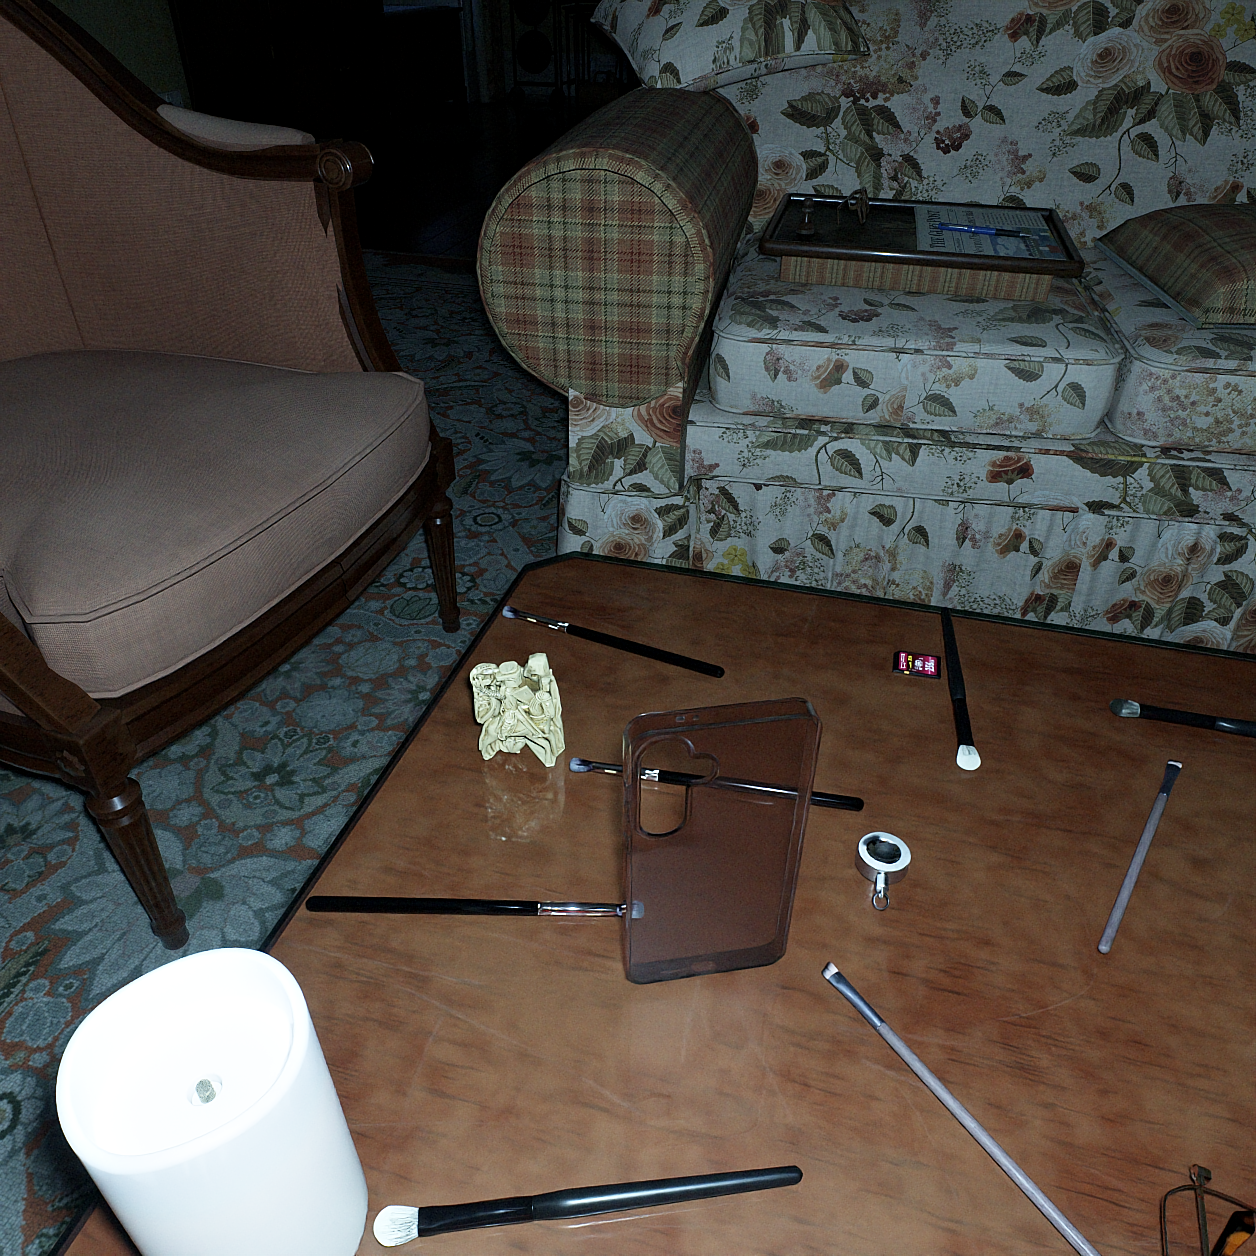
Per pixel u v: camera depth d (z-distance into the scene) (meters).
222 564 0.865
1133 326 1.290
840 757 0.599
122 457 0.947
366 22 4.144
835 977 0.462
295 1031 0.309
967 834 0.548
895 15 1.613
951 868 0.528
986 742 0.611
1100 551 1.313
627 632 0.706
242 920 1.017
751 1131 0.412
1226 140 1.566
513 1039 0.445
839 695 0.649
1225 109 1.552
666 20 1.517
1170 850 0.539
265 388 1.098
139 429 0.996
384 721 1.276
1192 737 0.616
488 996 0.463
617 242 1.147
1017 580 1.354
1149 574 1.329
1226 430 1.217
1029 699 0.646
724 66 1.515
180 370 1.146
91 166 1.182
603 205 1.128
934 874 0.525
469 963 0.478
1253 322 1.224
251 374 1.146
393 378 1.175
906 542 1.363
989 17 1.572
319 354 1.243
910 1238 0.378
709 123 1.402
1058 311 1.313
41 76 1.143
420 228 3.445
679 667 0.673
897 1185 0.394
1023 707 0.639
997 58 1.583
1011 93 1.594
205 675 0.887
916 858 0.534
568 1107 0.420
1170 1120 0.416
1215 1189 0.393
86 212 1.203
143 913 1.024
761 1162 0.401
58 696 0.799
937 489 1.329
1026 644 0.696
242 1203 0.298
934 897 0.512
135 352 1.225
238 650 0.915
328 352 1.239
